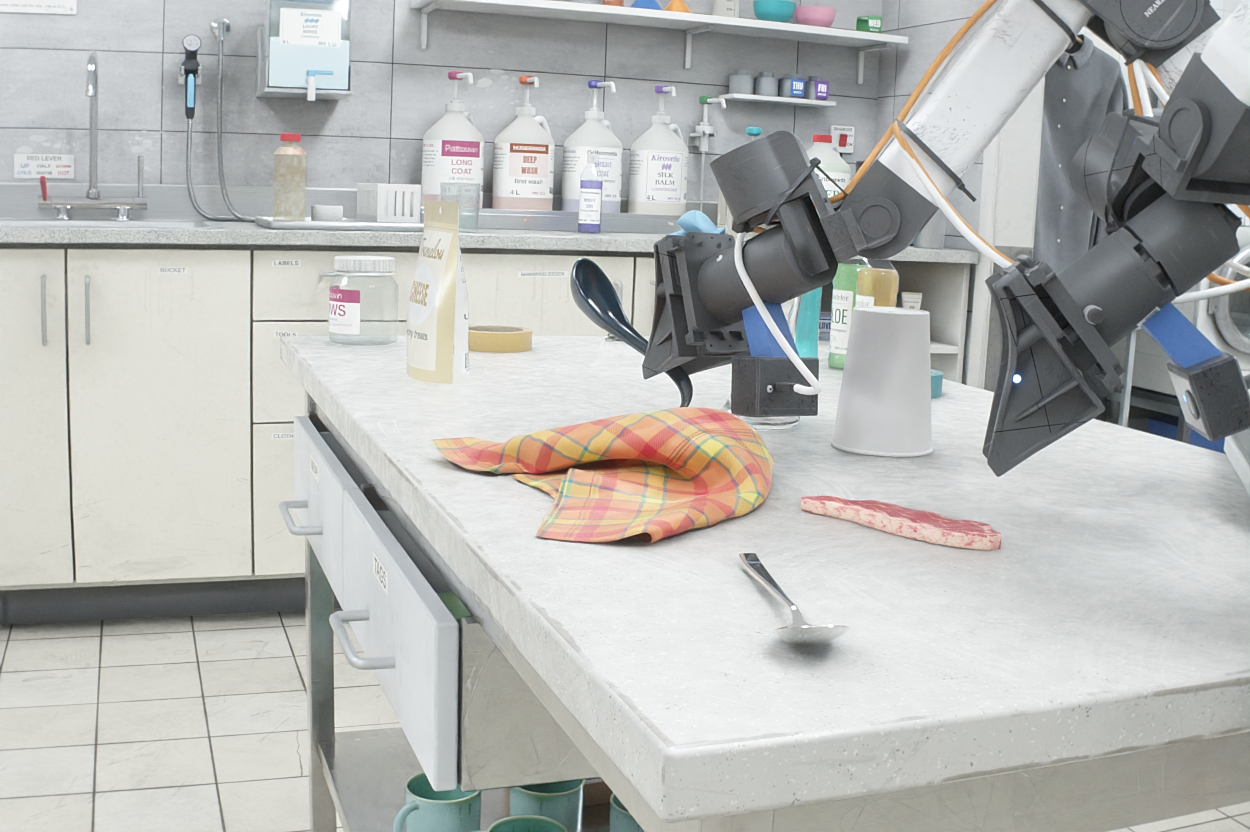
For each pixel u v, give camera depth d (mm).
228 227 3001
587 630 642
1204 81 743
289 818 2114
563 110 3712
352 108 3511
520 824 1482
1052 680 594
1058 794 627
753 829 561
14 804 2080
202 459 2952
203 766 2283
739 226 1043
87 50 3250
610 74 3740
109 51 3270
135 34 3284
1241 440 991
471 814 1528
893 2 3934
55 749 2303
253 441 2986
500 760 968
